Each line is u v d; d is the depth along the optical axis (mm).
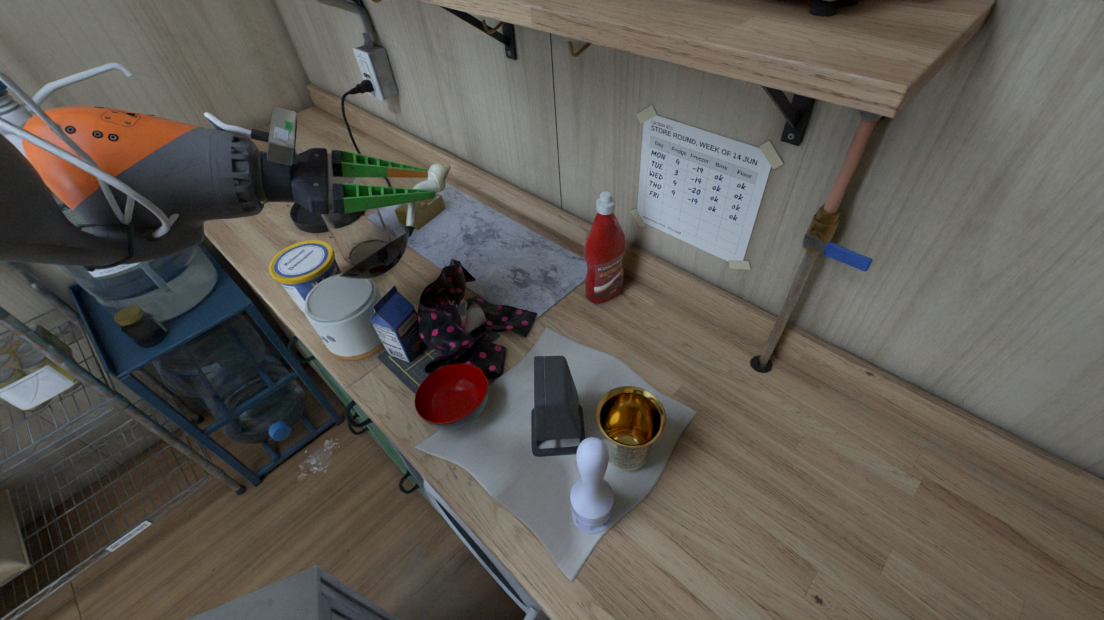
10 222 384
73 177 477
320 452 1730
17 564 1301
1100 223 442
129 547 1539
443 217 1130
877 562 582
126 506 1635
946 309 582
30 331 1026
